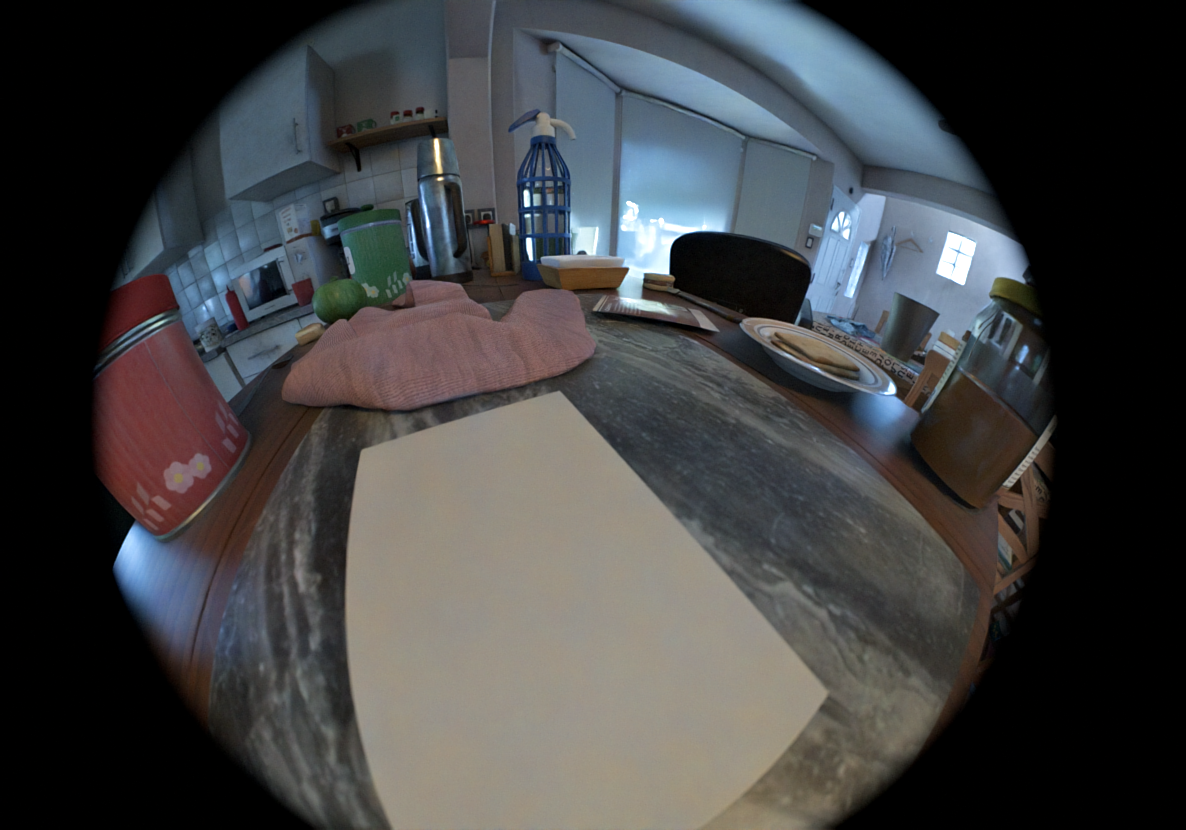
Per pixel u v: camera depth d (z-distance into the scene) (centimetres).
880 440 10.2
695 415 11.7
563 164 33.7
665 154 145.4
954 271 104.8
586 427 10.8
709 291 75.4
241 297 59.3
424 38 38.3
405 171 83.5
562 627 5.1
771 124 105.3
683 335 20.8
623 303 24.7
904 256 159.5
